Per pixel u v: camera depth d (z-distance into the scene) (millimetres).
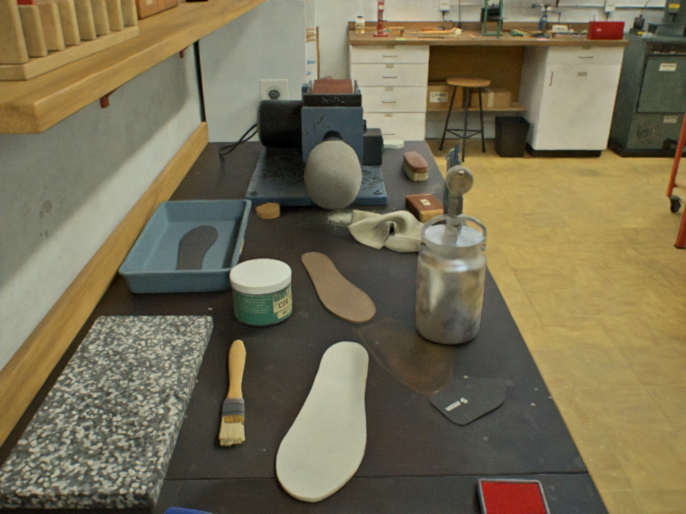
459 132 5180
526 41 4234
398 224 1221
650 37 4367
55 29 493
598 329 2529
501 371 822
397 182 1517
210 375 814
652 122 4680
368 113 4491
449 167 852
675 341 2447
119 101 1188
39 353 785
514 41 4233
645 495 1739
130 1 678
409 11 4759
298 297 1002
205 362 841
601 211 3717
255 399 770
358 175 1175
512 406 757
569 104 4489
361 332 909
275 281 904
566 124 4555
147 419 703
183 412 735
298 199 1363
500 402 756
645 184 4168
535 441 702
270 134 1600
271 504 621
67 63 513
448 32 4518
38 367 782
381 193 1381
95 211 1066
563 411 2070
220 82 1850
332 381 787
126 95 1228
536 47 4567
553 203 3833
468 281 833
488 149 4923
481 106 4657
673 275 2962
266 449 691
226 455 683
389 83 4399
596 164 4572
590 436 1960
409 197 1347
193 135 1692
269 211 1311
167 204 1269
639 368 2286
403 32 4502
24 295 818
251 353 860
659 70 4493
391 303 985
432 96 4800
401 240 1158
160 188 1340
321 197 1165
